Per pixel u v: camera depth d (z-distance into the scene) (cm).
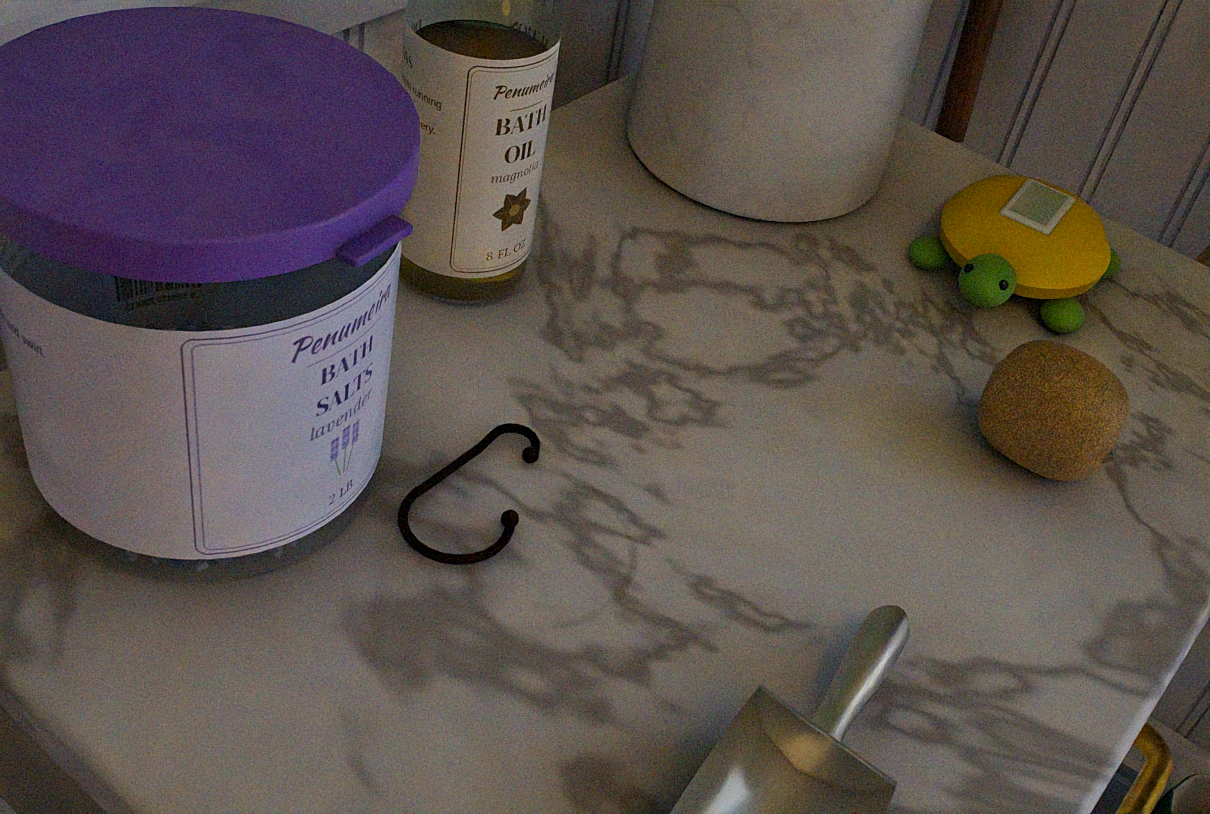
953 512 46.8
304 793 35.1
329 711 37.0
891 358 52.8
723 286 54.7
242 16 39.1
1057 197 57.4
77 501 37.9
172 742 35.6
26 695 36.0
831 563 44.1
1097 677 42.2
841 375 51.6
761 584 43.0
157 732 35.7
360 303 35.8
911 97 102.8
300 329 34.4
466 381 48.0
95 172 32.4
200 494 36.9
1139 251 61.8
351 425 38.7
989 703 40.8
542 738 37.4
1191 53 88.8
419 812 35.2
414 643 39.1
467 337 49.8
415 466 44.4
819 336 53.2
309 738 36.3
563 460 45.7
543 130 47.8
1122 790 117.7
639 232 56.6
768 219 58.3
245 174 33.3
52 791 45.0
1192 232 94.1
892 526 45.8
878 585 43.7
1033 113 97.4
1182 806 106.5
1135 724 41.1
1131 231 63.0
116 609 38.4
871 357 52.7
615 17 71.0
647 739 37.9
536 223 55.9
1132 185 95.2
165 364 33.6
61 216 30.9
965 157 65.8
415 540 41.4
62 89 34.8
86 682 36.5
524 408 47.4
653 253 55.6
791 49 53.4
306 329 34.5
